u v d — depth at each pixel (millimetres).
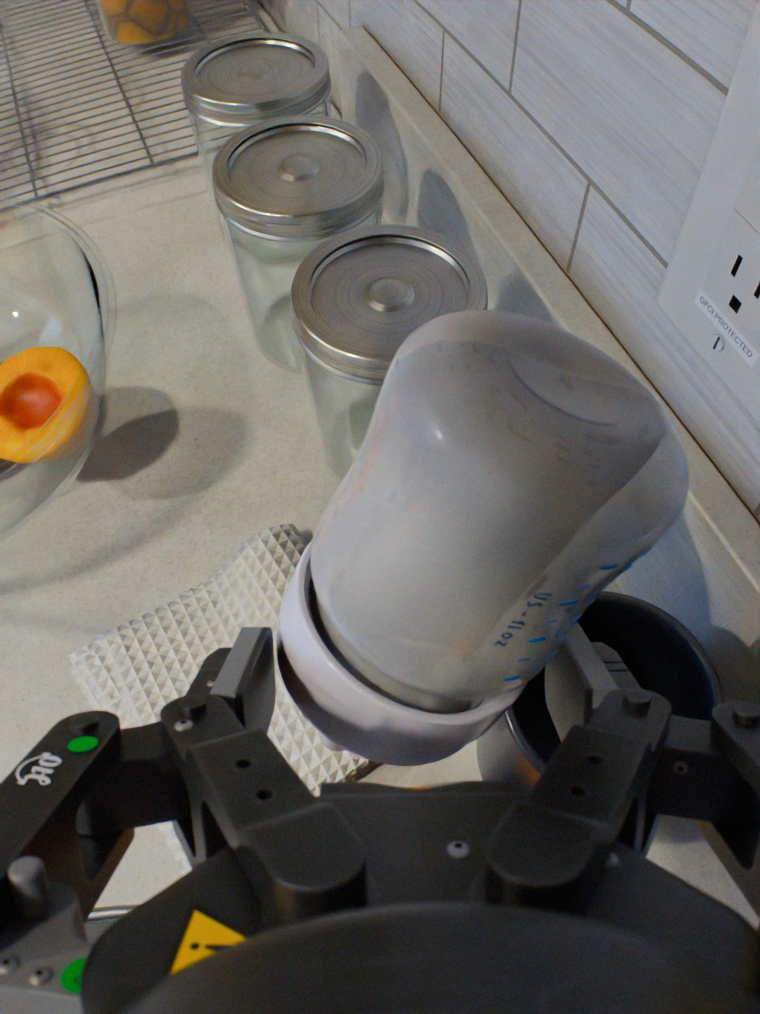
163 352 487
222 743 121
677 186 282
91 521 421
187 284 520
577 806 104
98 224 555
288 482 434
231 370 479
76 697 369
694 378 313
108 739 132
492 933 56
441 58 425
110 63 657
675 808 137
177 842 329
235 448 447
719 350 285
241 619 375
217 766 115
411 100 461
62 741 131
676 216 289
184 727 135
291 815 100
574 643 170
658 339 327
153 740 141
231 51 463
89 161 598
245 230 385
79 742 130
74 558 409
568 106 329
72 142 613
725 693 333
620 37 279
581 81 313
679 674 295
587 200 341
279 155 403
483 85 392
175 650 374
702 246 275
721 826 135
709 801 135
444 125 447
